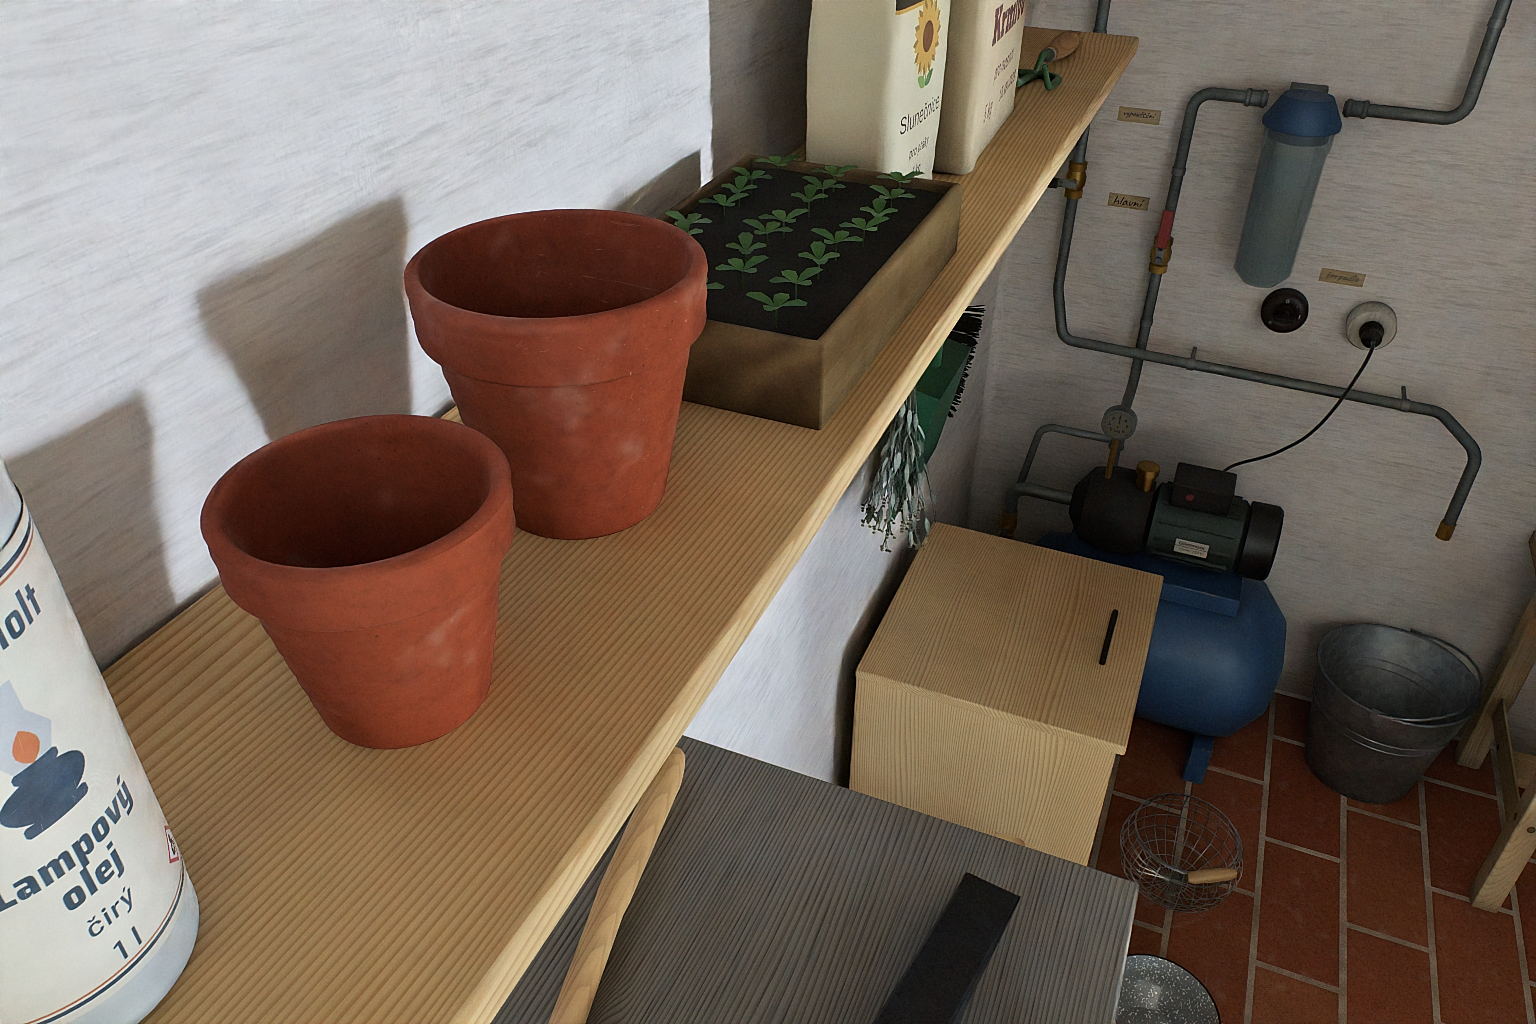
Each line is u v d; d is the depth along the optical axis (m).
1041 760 1.704
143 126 0.454
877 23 0.854
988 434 2.541
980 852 0.909
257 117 0.505
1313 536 2.364
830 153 0.924
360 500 0.472
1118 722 1.659
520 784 0.438
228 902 0.393
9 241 0.414
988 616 1.854
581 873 0.419
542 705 0.473
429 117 0.610
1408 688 2.396
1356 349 2.133
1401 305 2.062
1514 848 2.021
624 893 0.848
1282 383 2.136
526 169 0.704
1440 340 2.067
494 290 0.581
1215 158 2.056
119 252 0.457
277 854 0.410
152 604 0.512
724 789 0.961
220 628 0.512
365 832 0.418
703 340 0.658
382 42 0.565
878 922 0.855
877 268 0.739
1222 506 2.120
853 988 0.810
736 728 1.368
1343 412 2.205
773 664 1.452
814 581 1.543
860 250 0.767
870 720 1.804
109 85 0.437
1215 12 1.935
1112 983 0.815
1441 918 2.106
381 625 0.393
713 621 0.518
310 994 0.365
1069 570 1.958
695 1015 0.792
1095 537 2.223
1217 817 2.297
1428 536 2.267
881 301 0.716
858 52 0.871
